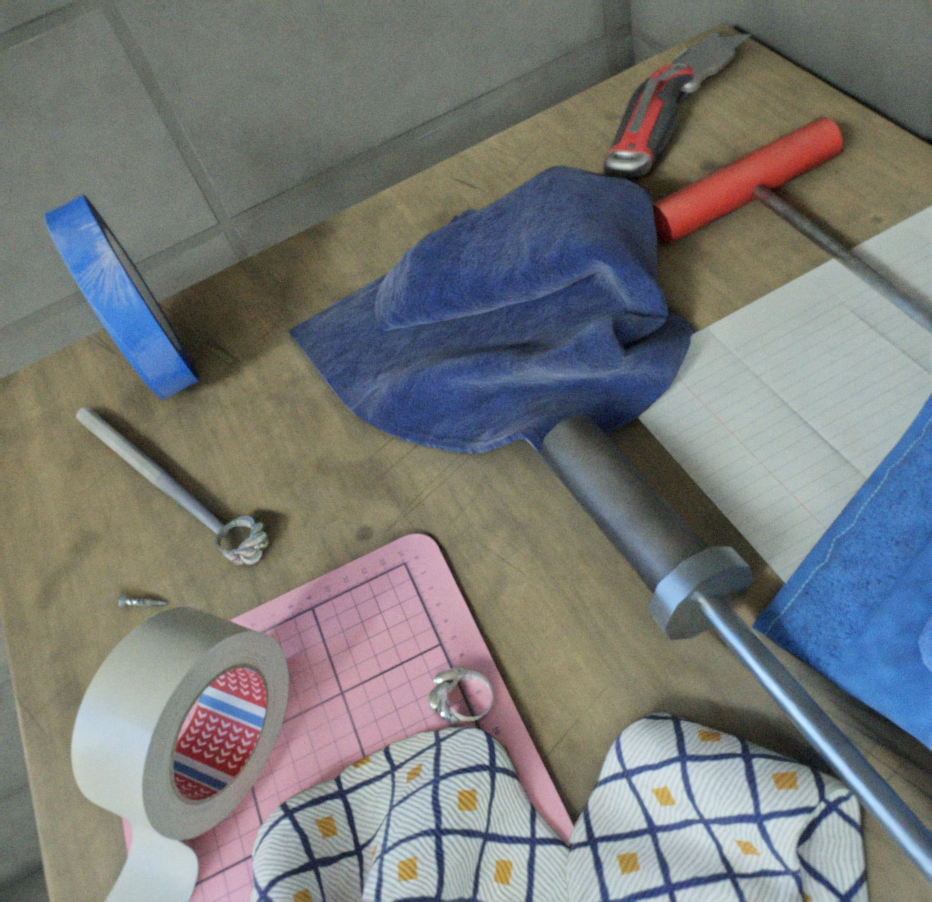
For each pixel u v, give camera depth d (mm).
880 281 491
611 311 515
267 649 395
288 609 460
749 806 339
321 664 438
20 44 648
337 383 546
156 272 809
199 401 567
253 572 482
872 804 332
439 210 629
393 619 444
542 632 427
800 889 338
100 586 498
